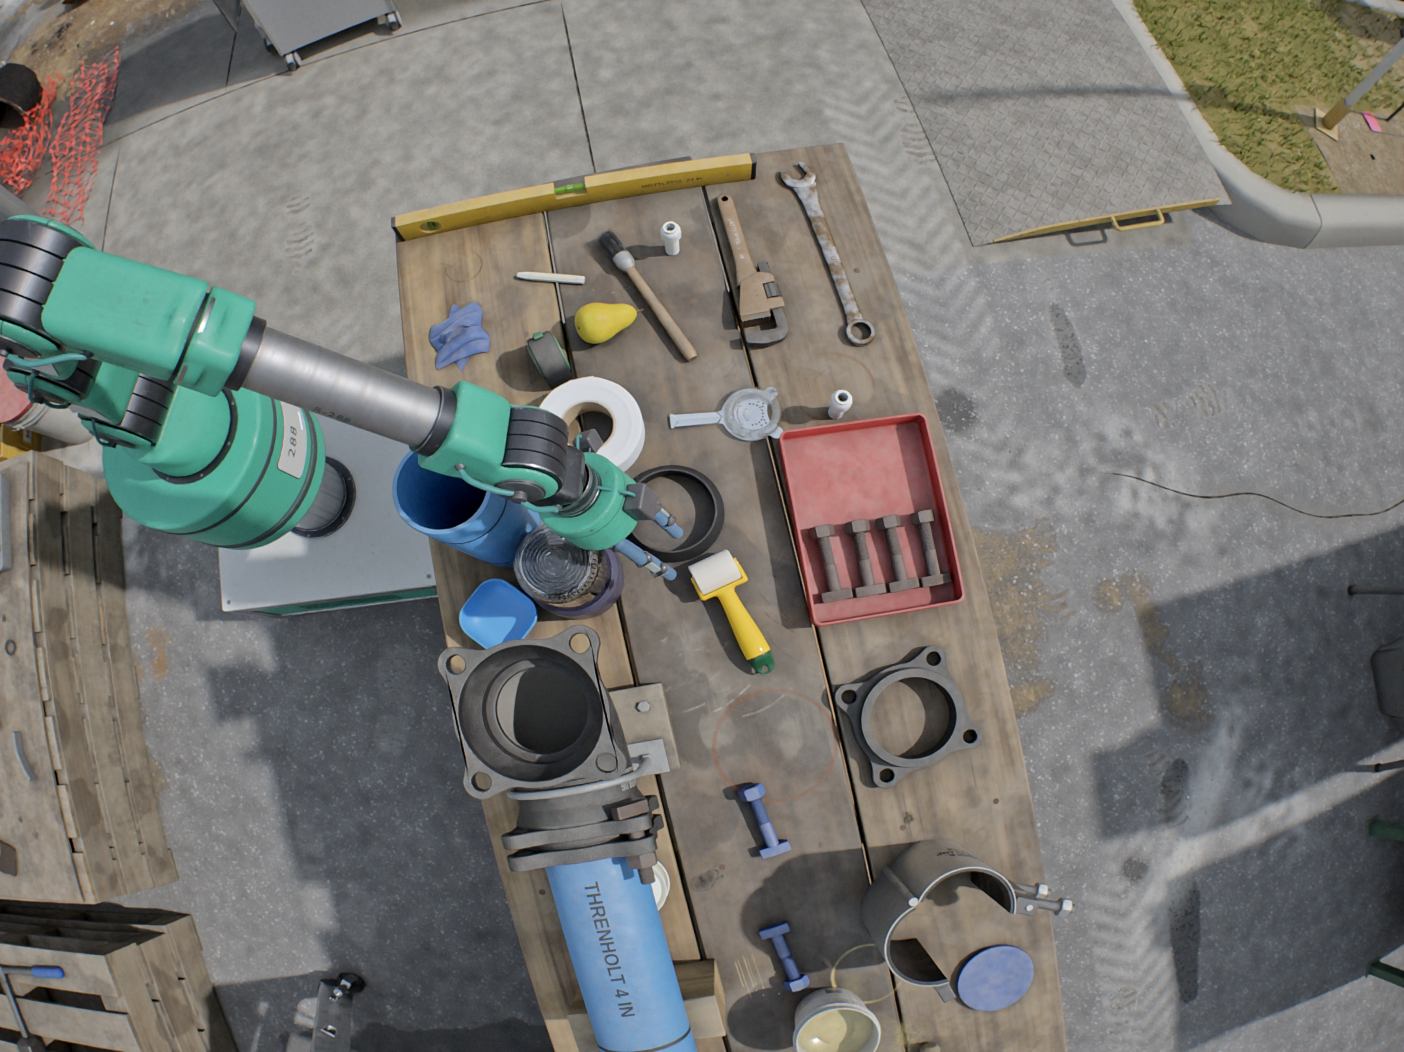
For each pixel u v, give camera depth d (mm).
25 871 1472
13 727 1545
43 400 758
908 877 1057
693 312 1323
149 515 1175
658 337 1315
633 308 1298
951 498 1262
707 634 1227
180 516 1175
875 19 2379
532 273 1325
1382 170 2146
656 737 1155
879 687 1170
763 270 1312
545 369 1238
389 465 1774
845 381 1298
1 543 1584
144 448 1083
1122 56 2200
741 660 1219
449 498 1124
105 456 1196
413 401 721
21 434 2039
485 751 879
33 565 1648
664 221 1356
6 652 1574
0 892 1455
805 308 1322
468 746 855
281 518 1368
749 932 1140
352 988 1770
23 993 1409
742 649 1197
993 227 2205
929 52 2325
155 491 1183
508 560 1175
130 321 553
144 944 1600
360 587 1723
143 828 1807
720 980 1115
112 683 1872
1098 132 2182
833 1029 1054
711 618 1231
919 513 1220
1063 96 2219
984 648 1218
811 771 1187
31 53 2520
